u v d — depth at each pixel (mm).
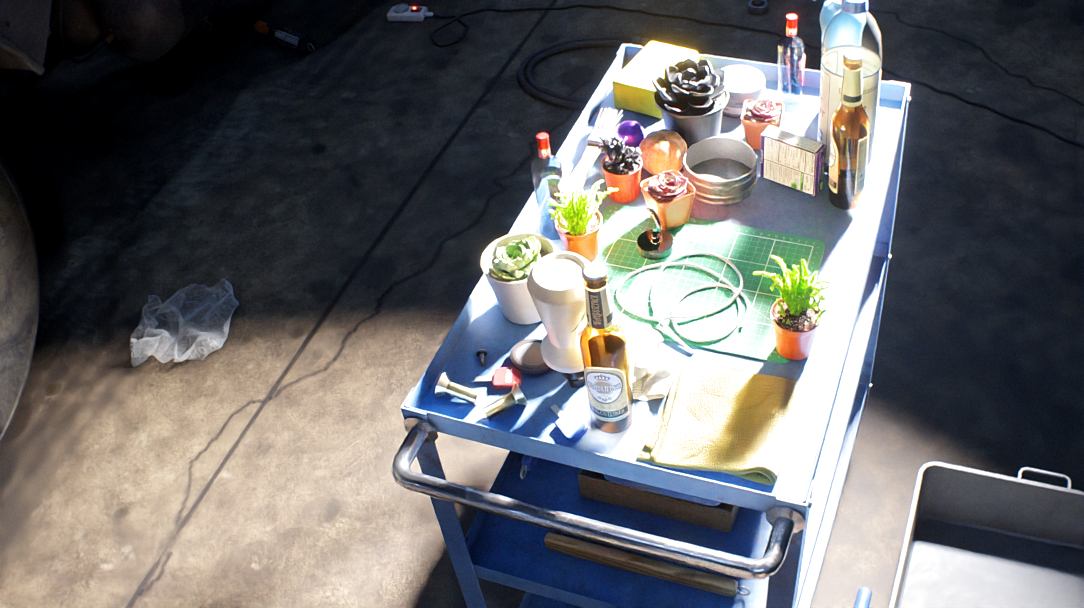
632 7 3459
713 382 1215
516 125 3046
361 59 3416
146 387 2474
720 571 1047
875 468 2084
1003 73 3003
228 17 3773
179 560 2109
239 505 2197
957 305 2367
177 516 2191
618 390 1132
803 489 1105
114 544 2152
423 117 3130
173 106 3373
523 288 1266
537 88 3140
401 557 2068
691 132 1489
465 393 1233
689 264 1357
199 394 2439
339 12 3674
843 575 1923
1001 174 2676
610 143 1445
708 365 1235
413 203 2846
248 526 2156
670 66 1497
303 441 2305
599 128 1551
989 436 2099
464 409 1237
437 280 2622
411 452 1192
